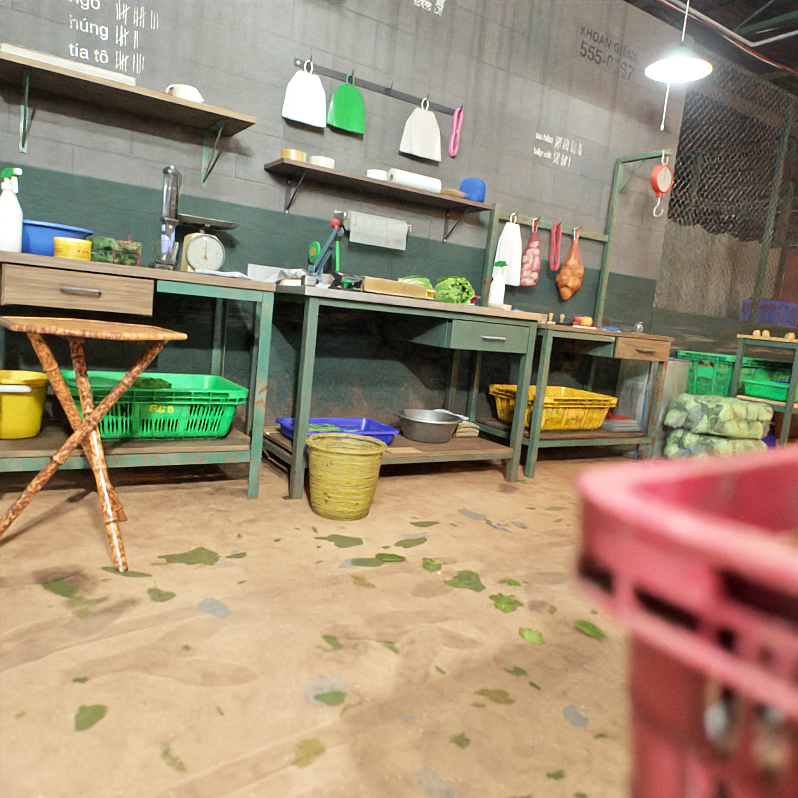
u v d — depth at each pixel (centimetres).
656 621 25.3
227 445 225.9
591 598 27.2
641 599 26.2
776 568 20.9
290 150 260.3
